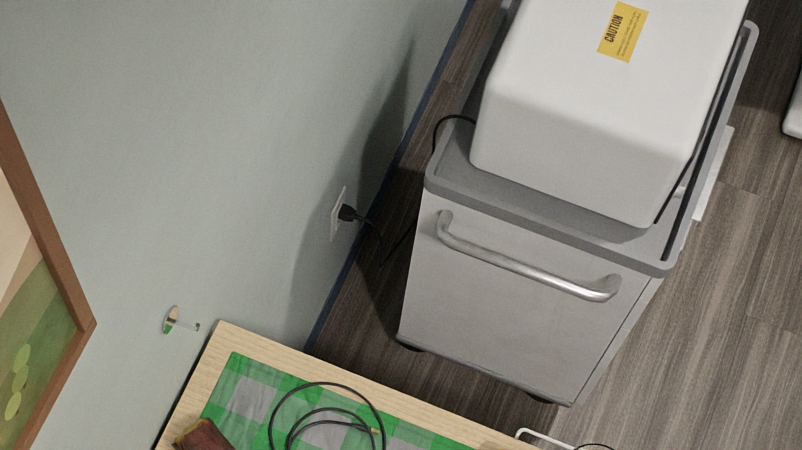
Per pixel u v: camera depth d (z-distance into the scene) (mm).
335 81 1876
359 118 2182
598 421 2636
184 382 1702
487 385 2664
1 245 929
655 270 1892
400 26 2215
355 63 1966
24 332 1041
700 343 2703
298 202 1962
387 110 2433
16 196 916
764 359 2691
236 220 1628
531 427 2630
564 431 2628
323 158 2016
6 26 830
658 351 2696
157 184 1261
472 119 1949
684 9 1782
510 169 1902
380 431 1655
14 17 836
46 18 881
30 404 1122
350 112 2083
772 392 2663
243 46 1358
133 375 1448
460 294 2269
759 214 2820
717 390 2664
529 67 1744
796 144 2888
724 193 2839
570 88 1732
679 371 2679
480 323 2346
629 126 1712
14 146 865
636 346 2700
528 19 1773
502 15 2046
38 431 1144
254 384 1678
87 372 1281
